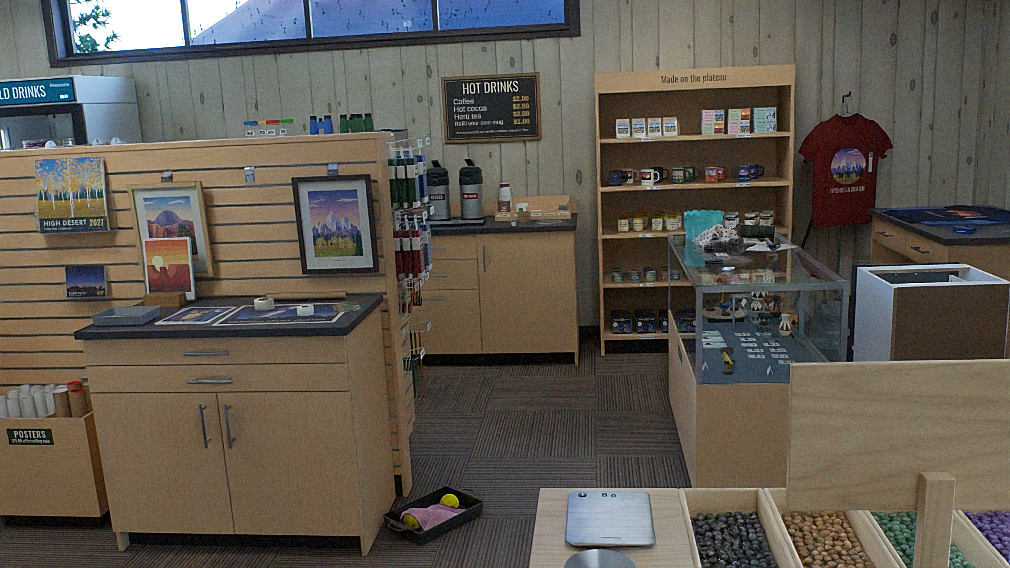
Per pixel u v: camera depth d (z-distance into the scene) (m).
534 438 4.135
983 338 3.467
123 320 3.040
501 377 5.094
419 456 3.983
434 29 5.603
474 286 5.197
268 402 2.990
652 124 5.229
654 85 5.046
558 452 3.955
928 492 1.127
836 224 5.252
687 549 1.543
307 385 2.960
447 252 5.168
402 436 3.513
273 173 3.330
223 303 3.347
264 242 3.408
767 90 5.336
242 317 3.093
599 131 5.497
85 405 3.338
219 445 3.046
